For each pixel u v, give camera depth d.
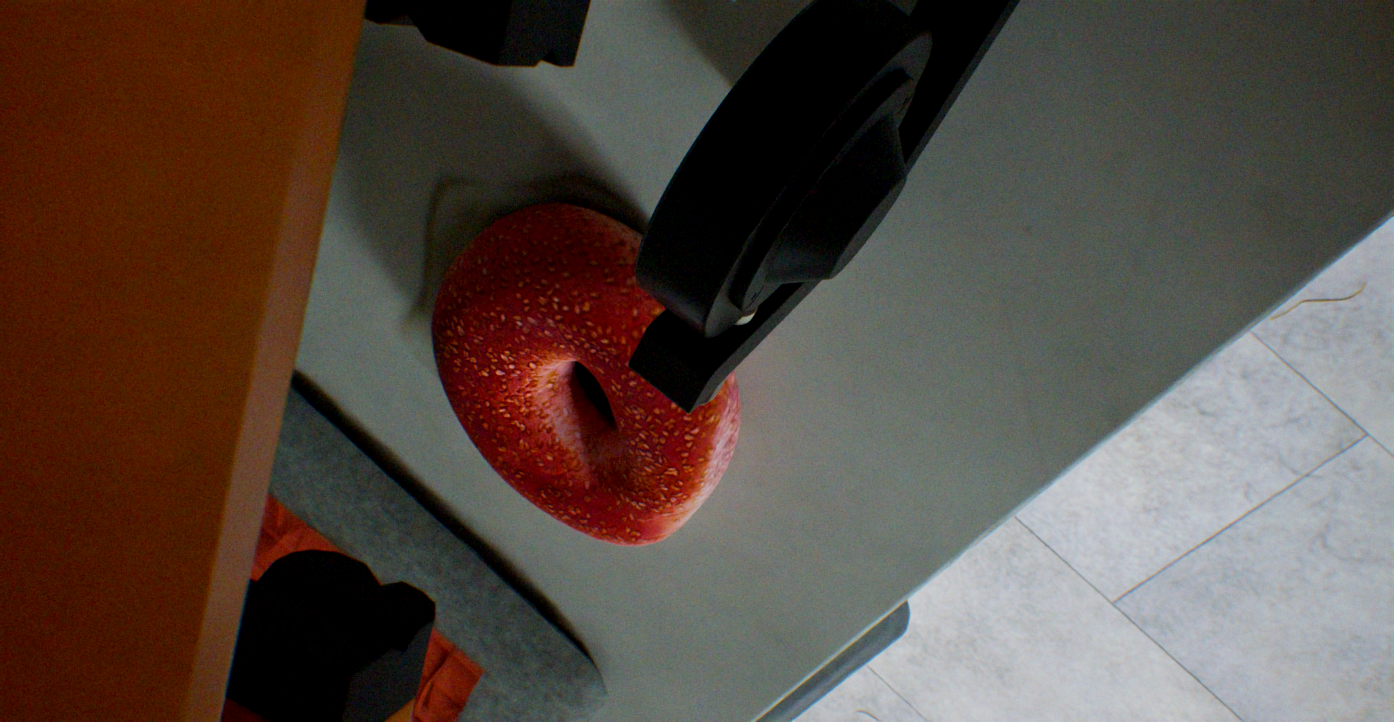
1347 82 0.232
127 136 0.064
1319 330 1.049
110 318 0.067
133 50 0.062
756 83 0.194
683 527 0.378
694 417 0.322
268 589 0.137
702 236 0.200
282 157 0.074
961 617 1.396
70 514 0.070
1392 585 1.127
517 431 0.354
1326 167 0.240
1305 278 0.253
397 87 0.348
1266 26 0.234
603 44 0.307
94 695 0.077
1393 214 0.239
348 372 0.422
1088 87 0.255
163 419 0.074
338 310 0.408
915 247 0.292
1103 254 0.271
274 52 0.071
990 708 1.442
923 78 0.266
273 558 0.477
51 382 0.065
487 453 0.365
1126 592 1.272
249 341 0.078
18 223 0.060
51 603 0.071
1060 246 0.274
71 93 0.060
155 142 0.066
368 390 0.421
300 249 0.080
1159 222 0.261
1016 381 0.296
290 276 0.080
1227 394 1.116
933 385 0.308
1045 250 0.277
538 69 0.321
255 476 0.085
